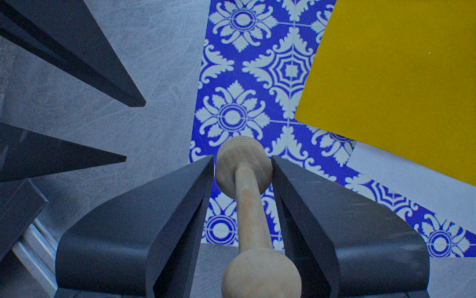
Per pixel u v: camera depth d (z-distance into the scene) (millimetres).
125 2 385
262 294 52
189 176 116
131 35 375
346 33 346
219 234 328
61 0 74
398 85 325
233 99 354
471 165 335
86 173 346
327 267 77
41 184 344
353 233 77
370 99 331
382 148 335
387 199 332
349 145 343
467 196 330
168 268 110
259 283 52
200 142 346
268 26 370
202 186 124
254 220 79
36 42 87
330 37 348
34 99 364
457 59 326
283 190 123
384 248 71
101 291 71
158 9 381
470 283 314
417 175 335
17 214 300
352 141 344
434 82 325
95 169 346
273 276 53
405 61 322
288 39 367
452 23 331
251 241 68
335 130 340
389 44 330
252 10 374
